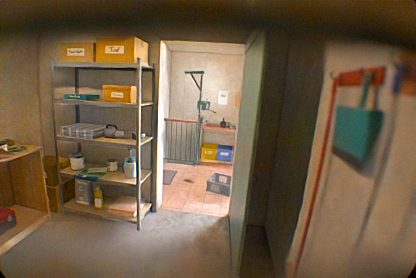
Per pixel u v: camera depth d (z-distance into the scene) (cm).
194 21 18.5
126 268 7.2
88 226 222.1
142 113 240.6
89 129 214.2
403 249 50.2
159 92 235.1
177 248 204.2
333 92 98.5
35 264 6.6
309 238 119.6
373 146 72.9
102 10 19.2
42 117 258.3
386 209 61.8
